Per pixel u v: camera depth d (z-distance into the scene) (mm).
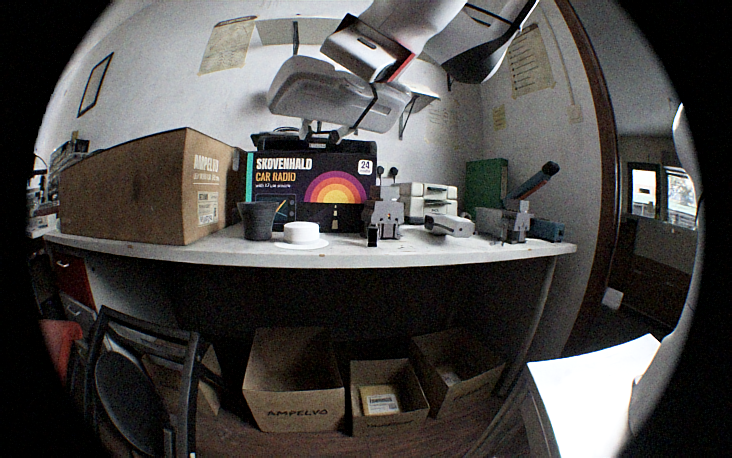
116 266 466
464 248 464
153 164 296
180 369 479
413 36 174
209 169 424
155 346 467
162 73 716
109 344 328
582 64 398
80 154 507
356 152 557
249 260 349
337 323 1194
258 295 1081
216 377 511
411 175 1137
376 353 1113
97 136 615
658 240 612
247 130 936
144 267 664
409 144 1108
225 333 1061
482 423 579
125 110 678
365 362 852
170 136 296
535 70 675
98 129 605
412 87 883
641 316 708
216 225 485
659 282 540
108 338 328
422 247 459
